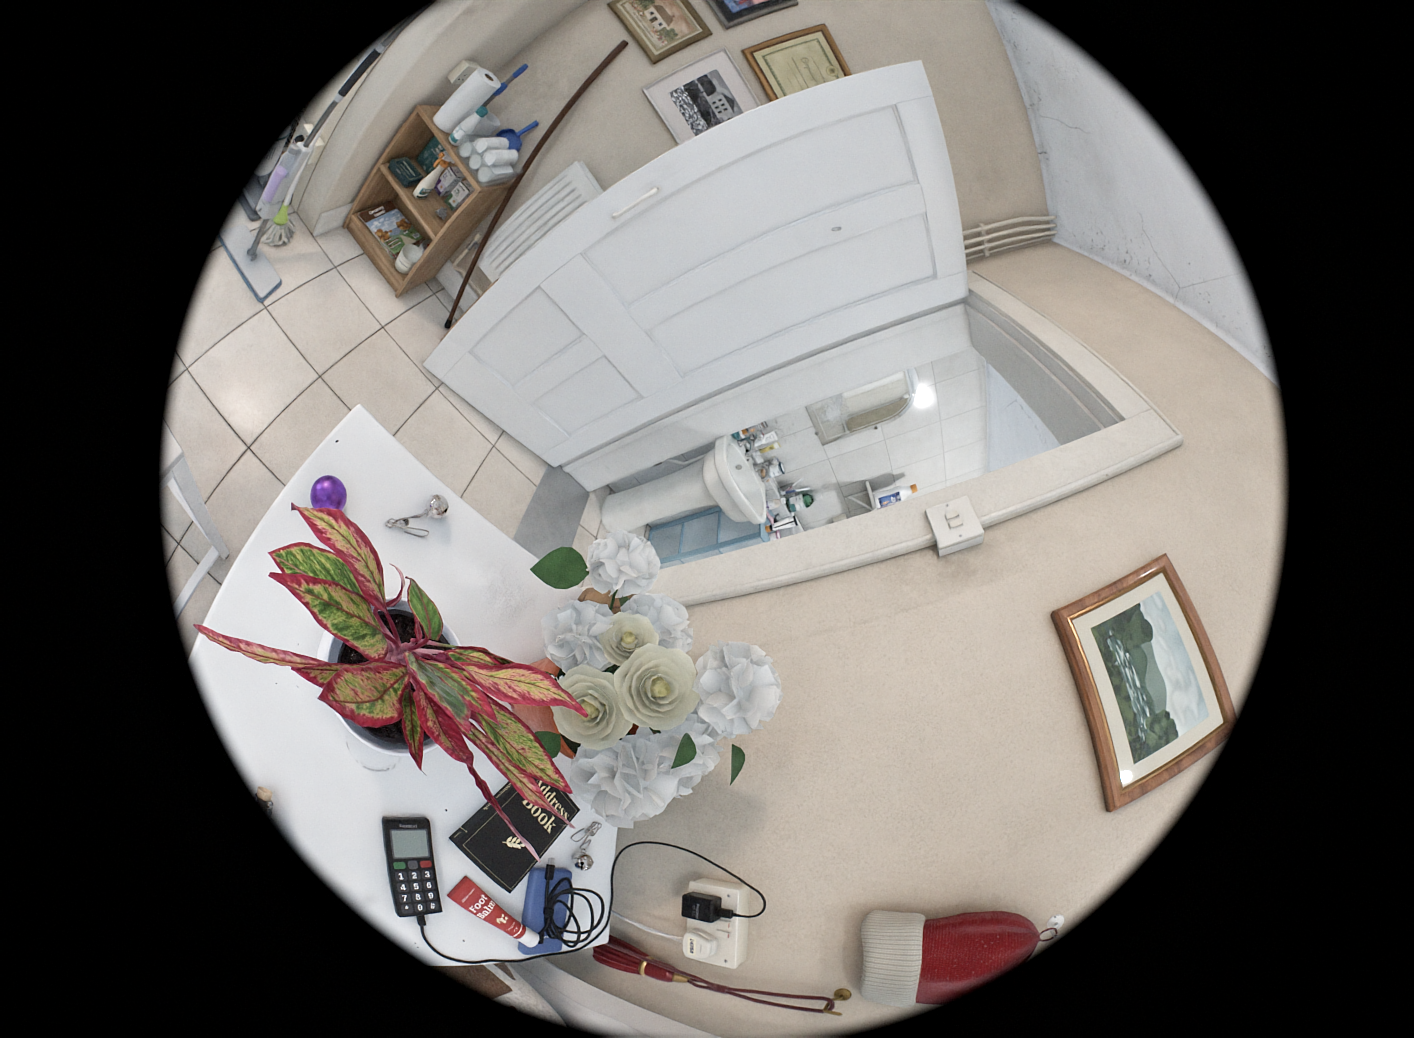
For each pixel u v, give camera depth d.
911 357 1.276
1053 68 0.372
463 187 0.900
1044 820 0.233
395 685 0.144
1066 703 0.318
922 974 0.134
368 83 0.321
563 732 0.279
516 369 1.236
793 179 0.774
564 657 0.307
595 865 0.342
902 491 1.964
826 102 0.580
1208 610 0.223
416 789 0.217
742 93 0.799
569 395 1.371
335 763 0.157
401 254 0.913
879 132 0.639
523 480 1.520
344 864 0.098
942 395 1.643
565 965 0.269
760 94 0.806
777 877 0.345
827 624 0.608
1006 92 0.602
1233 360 0.312
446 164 0.748
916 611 0.541
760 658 0.332
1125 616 0.319
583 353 1.204
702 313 1.128
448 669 0.180
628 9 0.532
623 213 0.794
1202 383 0.372
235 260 0.339
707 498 1.741
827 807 0.399
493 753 0.178
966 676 0.432
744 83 0.768
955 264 0.934
